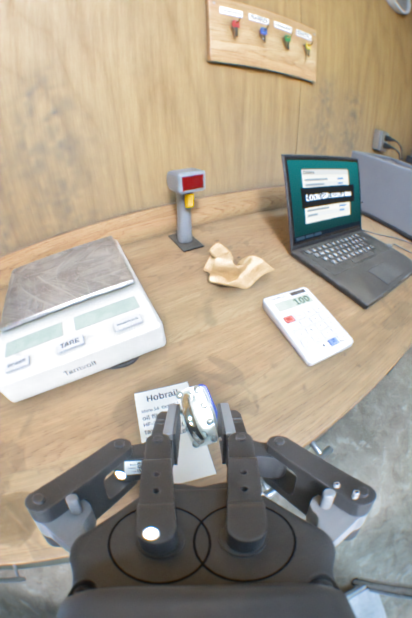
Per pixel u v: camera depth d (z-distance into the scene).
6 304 0.354
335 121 0.714
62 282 0.394
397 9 0.362
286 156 0.471
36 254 0.527
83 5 0.234
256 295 0.467
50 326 0.333
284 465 0.101
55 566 0.565
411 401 1.116
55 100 0.361
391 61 0.597
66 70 0.328
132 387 0.326
